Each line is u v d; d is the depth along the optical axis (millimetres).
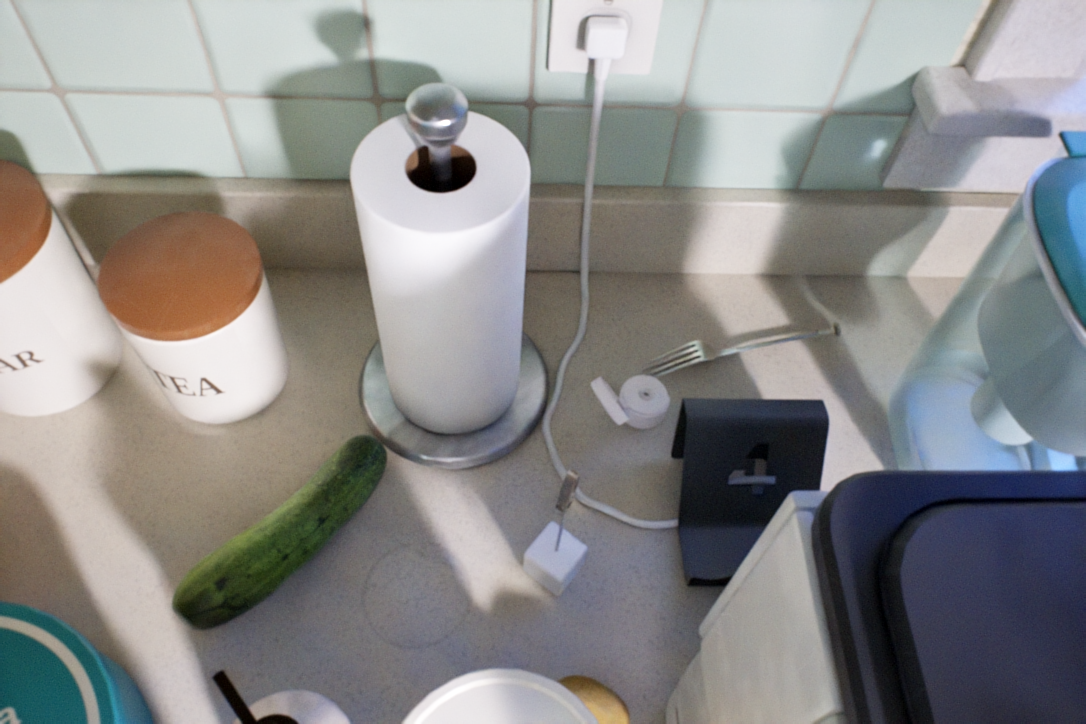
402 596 595
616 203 690
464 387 598
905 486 305
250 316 585
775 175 693
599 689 530
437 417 631
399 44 581
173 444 647
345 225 701
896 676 269
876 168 690
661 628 594
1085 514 294
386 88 610
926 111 601
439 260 483
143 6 551
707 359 698
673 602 605
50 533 604
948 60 606
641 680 574
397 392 634
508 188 488
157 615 578
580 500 639
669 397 673
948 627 270
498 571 609
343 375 689
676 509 643
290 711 428
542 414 675
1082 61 600
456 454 643
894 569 281
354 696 558
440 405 616
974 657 265
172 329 550
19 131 632
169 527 612
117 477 630
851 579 285
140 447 644
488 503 637
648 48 582
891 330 747
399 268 497
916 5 568
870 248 746
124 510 617
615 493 647
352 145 653
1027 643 269
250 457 645
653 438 675
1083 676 264
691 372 711
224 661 565
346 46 581
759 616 361
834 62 604
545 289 749
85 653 491
